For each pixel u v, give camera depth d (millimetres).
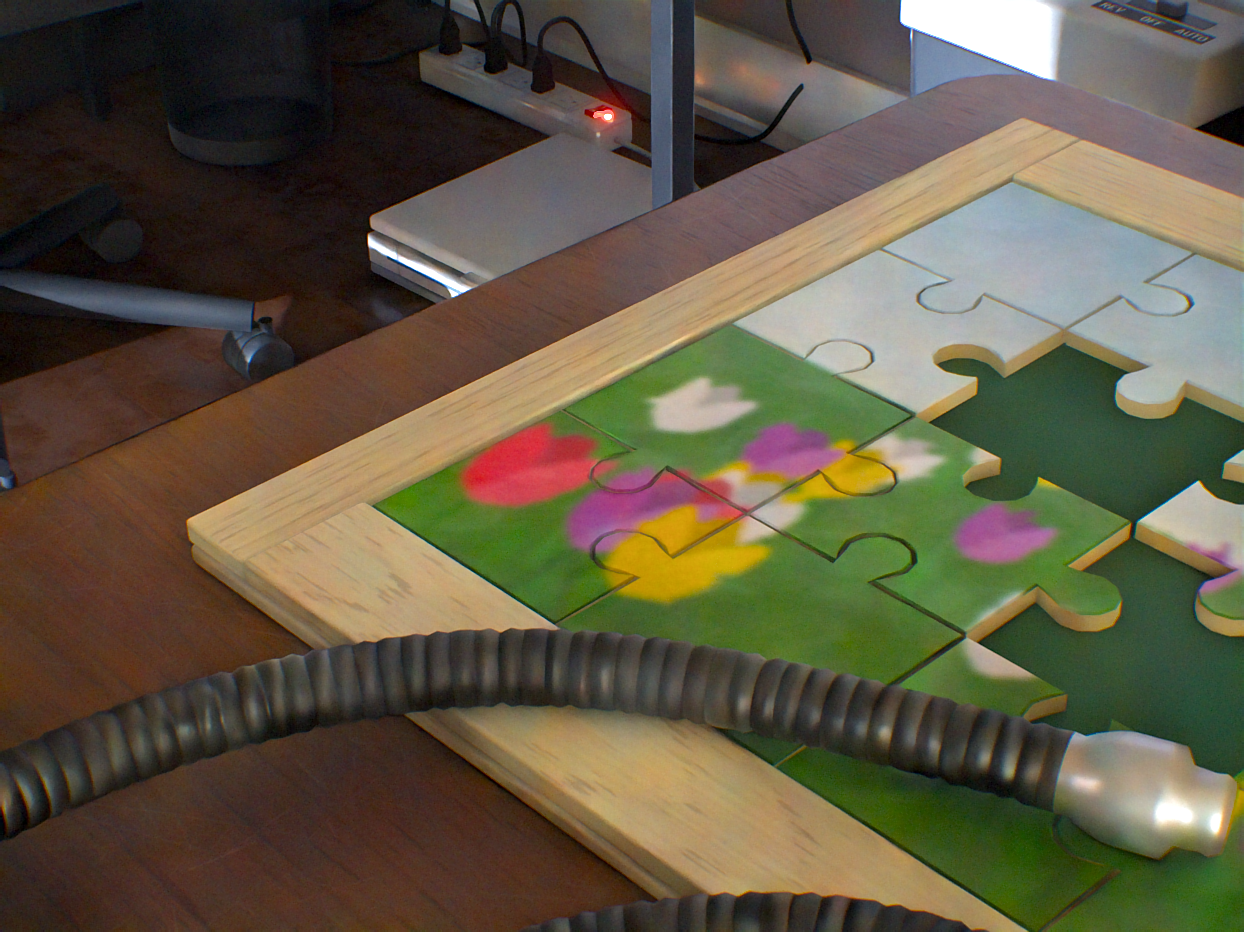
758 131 2413
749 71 2395
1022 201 613
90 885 409
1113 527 481
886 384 532
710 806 406
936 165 629
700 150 2399
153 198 2323
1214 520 482
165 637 471
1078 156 633
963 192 615
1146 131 674
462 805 425
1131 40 1576
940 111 689
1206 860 394
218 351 2054
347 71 2595
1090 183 618
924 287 573
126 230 2186
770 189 645
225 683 417
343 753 439
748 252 587
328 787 430
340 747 440
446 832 419
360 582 466
